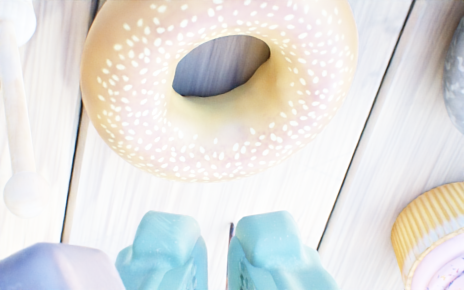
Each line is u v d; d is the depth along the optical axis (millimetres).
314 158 435
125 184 418
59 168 403
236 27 336
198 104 380
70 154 401
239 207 444
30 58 365
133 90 342
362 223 472
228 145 376
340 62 356
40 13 353
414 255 456
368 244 484
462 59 380
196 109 376
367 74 410
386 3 388
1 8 318
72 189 415
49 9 353
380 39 399
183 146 369
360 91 415
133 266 249
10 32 316
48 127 388
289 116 371
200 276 254
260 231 248
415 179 460
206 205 438
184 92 393
